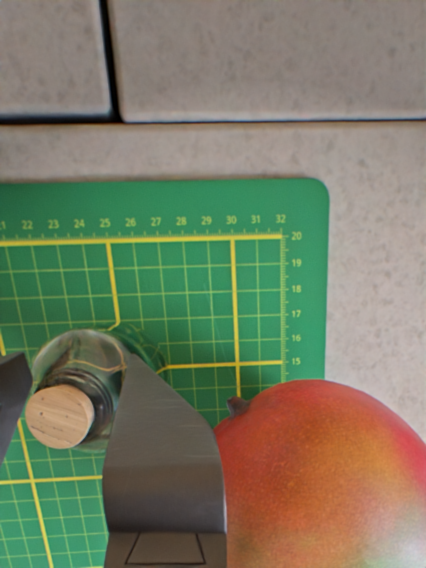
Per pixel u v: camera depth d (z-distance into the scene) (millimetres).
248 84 178
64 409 118
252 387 219
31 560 245
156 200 188
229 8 170
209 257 197
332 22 173
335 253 203
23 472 226
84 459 226
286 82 179
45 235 190
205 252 196
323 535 155
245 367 216
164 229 192
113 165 185
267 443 158
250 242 196
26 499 232
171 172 187
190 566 74
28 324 202
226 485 161
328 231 197
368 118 187
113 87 187
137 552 76
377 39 176
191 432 89
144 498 75
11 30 168
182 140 183
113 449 83
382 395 228
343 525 154
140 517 76
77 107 178
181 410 99
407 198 197
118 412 98
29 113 179
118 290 199
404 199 197
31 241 190
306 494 153
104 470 76
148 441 86
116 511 75
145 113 180
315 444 154
